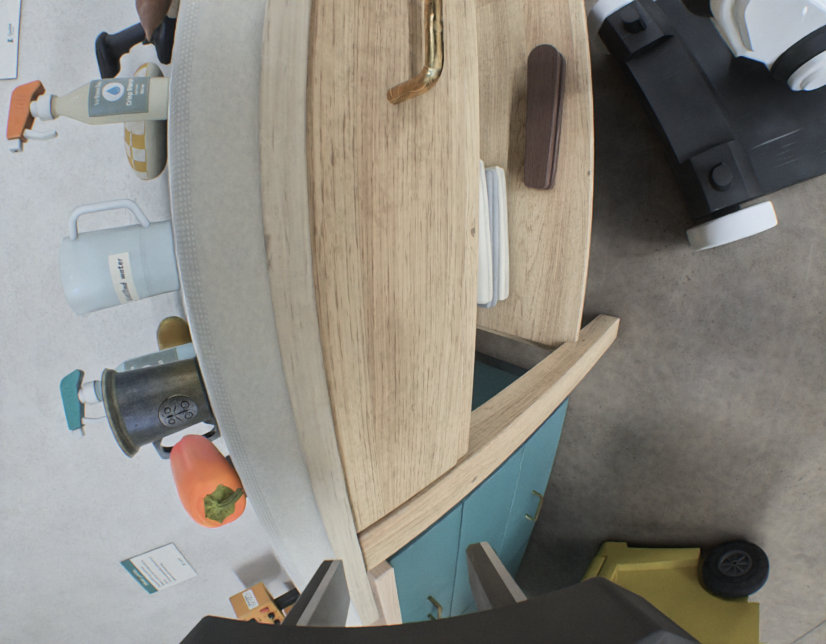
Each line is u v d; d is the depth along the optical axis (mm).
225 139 81
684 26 347
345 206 166
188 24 62
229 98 78
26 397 390
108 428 558
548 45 456
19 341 374
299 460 129
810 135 253
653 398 730
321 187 154
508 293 716
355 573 177
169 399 276
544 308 662
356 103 154
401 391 229
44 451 421
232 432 107
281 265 110
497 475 594
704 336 606
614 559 773
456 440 300
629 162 656
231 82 76
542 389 456
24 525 354
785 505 432
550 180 567
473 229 256
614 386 816
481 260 619
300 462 129
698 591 489
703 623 394
